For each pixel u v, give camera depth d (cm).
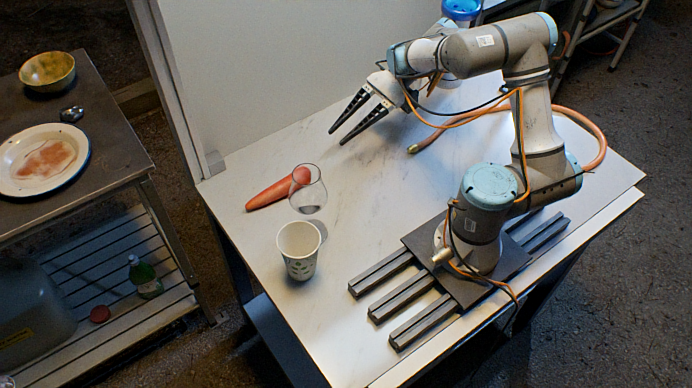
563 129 122.9
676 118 243.6
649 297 184.6
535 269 99.3
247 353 171.4
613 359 170.3
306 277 96.1
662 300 183.8
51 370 149.9
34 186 107.3
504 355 171.3
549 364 169.3
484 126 123.4
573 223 105.8
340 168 114.9
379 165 115.5
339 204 108.6
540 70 80.6
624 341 174.2
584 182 112.7
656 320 179.0
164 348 172.3
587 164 114.1
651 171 222.4
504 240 98.9
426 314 90.0
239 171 114.2
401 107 117.3
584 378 166.4
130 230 181.1
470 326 92.0
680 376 166.6
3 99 124.8
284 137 120.8
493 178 82.0
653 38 284.0
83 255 174.6
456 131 122.3
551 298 184.4
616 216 107.3
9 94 125.9
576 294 185.4
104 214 206.8
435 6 126.5
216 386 164.6
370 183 112.2
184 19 88.0
